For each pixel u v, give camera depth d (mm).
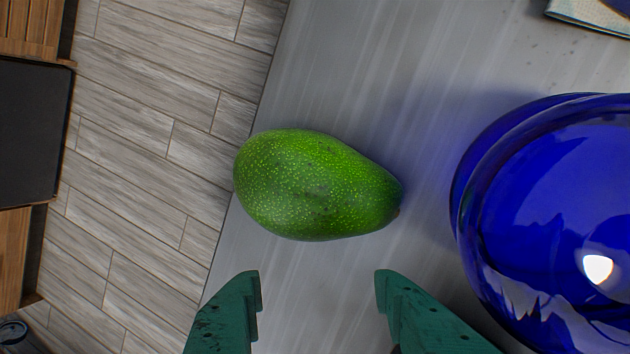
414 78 192
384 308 100
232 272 254
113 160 1399
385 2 192
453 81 185
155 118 1292
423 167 196
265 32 1088
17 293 1554
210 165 1229
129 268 1445
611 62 159
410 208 202
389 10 192
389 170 203
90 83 1392
